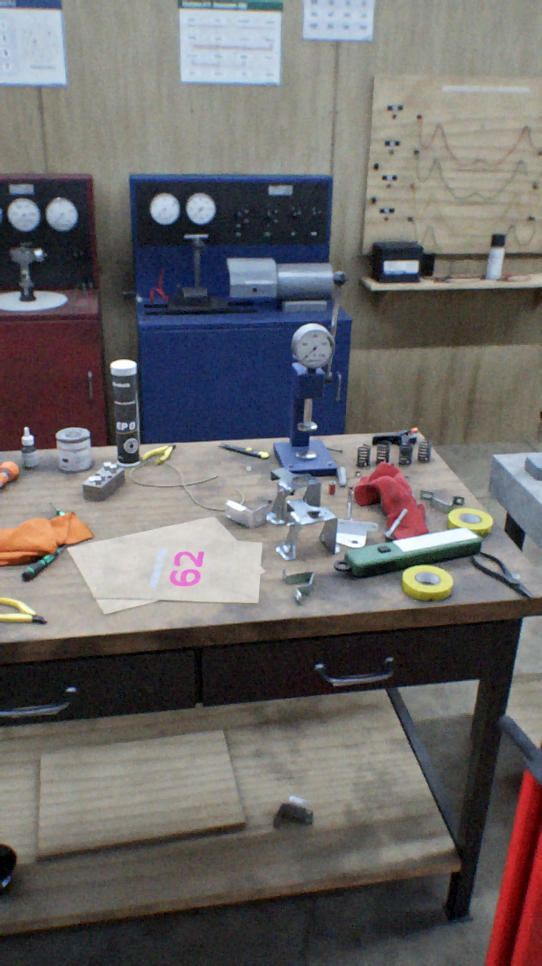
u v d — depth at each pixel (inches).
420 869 70.27
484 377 164.87
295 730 84.41
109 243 141.75
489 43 138.25
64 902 66.42
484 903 75.52
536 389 168.03
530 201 150.07
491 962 42.91
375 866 70.05
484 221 150.22
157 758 79.78
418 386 163.27
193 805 74.74
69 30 127.24
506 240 152.46
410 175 144.45
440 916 74.26
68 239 136.14
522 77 141.48
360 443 80.31
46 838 71.21
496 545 63.23
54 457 75.95
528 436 172.50
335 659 58.17
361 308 154.37
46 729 83.81
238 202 138.55
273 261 143.87
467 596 56.91
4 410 131.27
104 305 146.12
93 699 56.11
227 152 138.66
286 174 140.89
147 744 81.41
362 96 138.46
